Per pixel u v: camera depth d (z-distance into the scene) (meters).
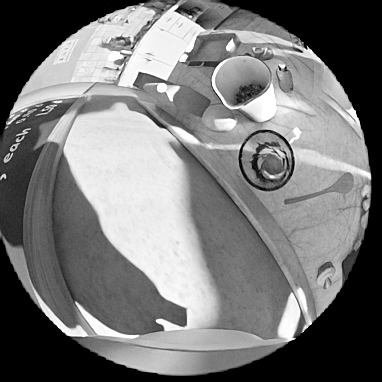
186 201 0.163
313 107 0.104
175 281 0.084
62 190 0.082
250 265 0.128
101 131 0.183
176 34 0.612
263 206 0.246
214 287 0.091
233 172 0.289
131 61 0.778
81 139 0.142
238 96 0.217
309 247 0.150
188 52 0.279
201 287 0.087
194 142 0.307
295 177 0.188
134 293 0.062
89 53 0.473
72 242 0.062
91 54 0.516
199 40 0.228
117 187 0.125
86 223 0.081
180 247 0.112
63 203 0.076
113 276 0.064
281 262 0.142
